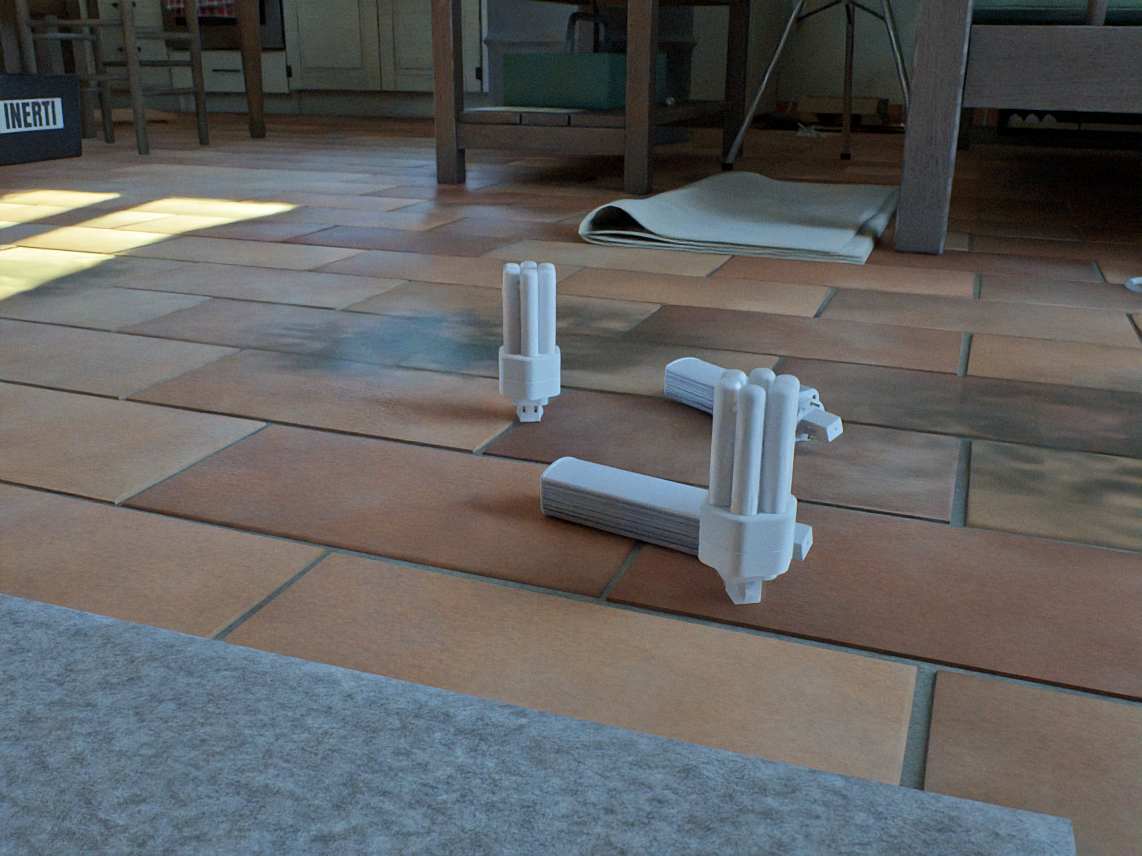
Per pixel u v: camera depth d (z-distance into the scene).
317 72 4.199
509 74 2.177
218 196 1.893
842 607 0.502
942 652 0.465
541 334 0.724
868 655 0.468
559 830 0.354
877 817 0.360
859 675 0.447
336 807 0.363
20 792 0.368
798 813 0.362
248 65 3.073
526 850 0.345
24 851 0.341
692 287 1.183
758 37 3.659
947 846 0.347
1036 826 0.356
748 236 1.400
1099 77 1.261
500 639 0.473
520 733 0.404
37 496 0.618
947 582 0.527
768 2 3.744
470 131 2.032
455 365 0.883
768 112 3.999
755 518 0.474
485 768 0.384
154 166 2.383
